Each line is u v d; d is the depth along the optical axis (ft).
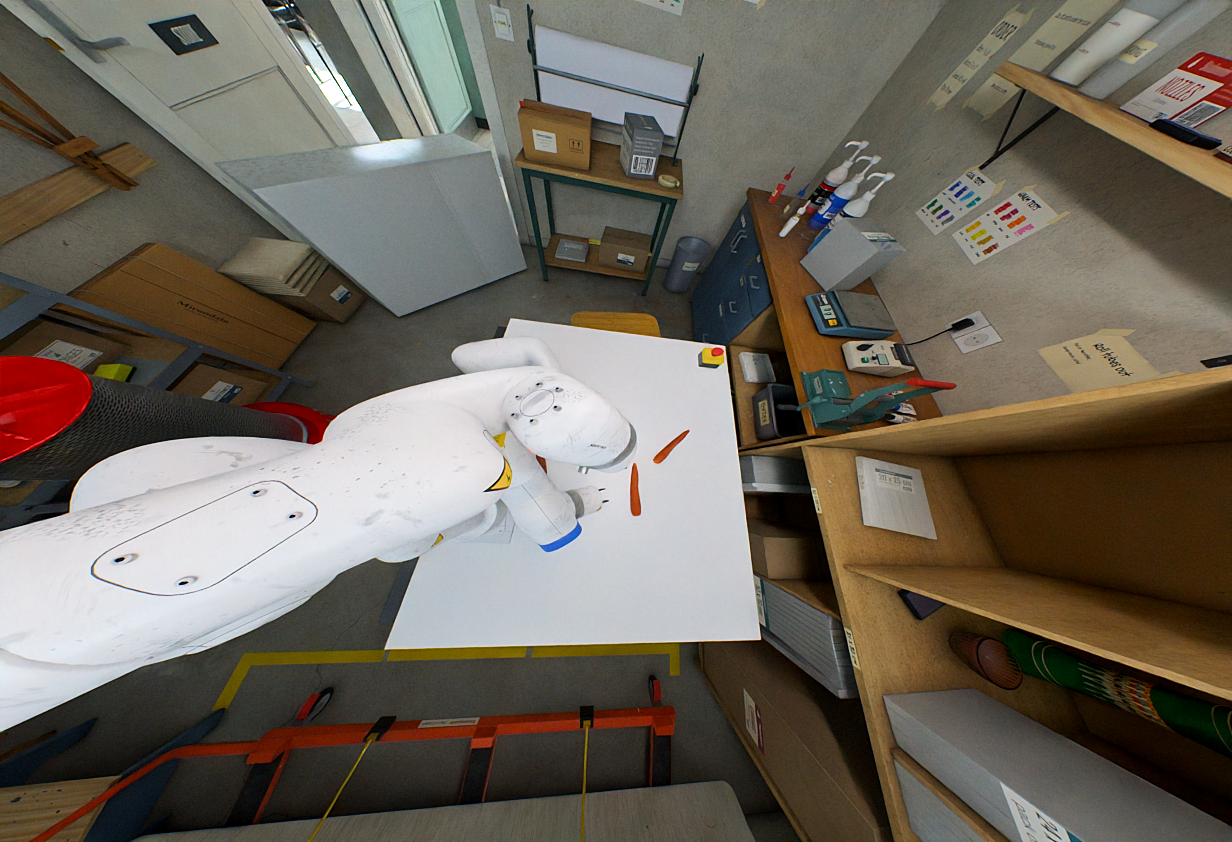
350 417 0.422
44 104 2.713
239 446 0.552
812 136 4.679
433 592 1.618
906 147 3.573
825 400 2.324
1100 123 1.728
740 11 3.494
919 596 1.902
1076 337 2.062
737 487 2.229
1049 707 1.755
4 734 2.557
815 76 4.003
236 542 0.273
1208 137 1.499
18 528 0.255
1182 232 1.732
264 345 4.424
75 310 2.927
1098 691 1.546
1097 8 2.197
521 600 1.668
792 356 2.804
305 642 3.251
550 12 3.584
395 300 5.155
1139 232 1.875
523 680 3.404
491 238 5.478
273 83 4.014
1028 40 2.570
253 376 4.120
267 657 3.148
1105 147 2.063
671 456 2.260
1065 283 2.150
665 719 3.031
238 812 2.360
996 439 1.751
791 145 4.818
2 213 2.580
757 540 2.856
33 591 0.218
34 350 2.564
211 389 3.502
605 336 2.735
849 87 4.092
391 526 0.344
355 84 6.815
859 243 2.922
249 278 4.050
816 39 3.676
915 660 1.754
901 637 1.802
